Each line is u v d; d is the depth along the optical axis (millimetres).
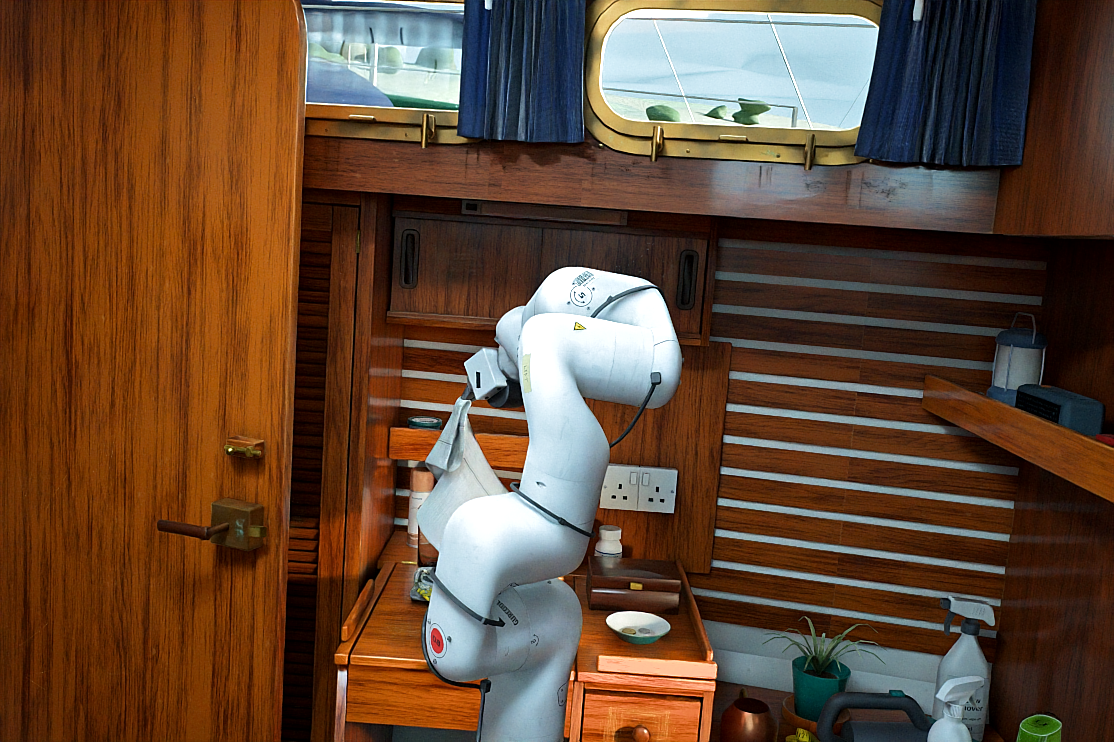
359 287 1782
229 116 1422
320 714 1889
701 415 2052
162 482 1533
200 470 1504
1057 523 1793
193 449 1505
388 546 2123
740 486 2072
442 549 1068
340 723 1616
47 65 1538
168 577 1547
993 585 1986
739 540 2085
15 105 1570
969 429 1729
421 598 1827
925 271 1946
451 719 1612
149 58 1465
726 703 1995
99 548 1595
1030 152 1320
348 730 1650
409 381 2190
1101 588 1637
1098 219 1139
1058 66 1260
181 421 1508
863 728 1700
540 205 1891
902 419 1987
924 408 1950
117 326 1537
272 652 1486
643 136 1490
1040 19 1319
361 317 1789
